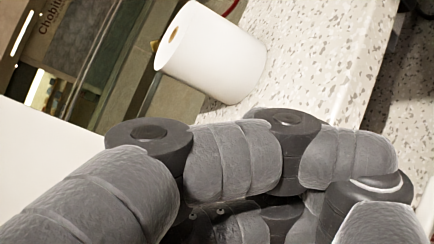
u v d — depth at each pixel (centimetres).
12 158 18.3
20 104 18.2
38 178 19.3
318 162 8.6
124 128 8.2
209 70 26.4
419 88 32.9
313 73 22.2
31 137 18.8
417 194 28.8
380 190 8.0
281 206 10.3
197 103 328.4
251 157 8.3
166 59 26.0
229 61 26.5
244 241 9.5
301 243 9.9
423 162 29.5
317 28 23.7
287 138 8.6
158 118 8.9
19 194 18.8
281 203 10.4
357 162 8.4
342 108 19.4
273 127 8.9
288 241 10.0
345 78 19.4
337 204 8.5
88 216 5.0
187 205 8.2
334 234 8.8
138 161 6.7
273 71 26.7
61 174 20.0
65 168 20.0
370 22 19.6
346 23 21.1
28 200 19.1
